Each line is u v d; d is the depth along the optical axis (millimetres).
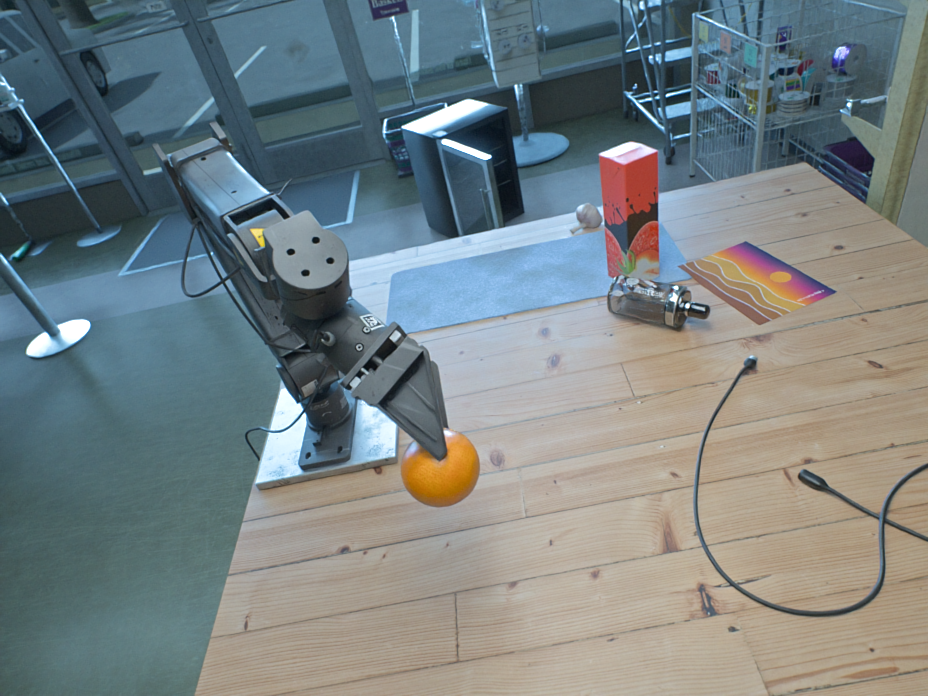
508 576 681
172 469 2235
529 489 769
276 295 542
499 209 2635
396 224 3517
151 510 2091
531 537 714
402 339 545
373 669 628
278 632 682
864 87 2485
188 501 2090
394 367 509
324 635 668
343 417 899
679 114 3315
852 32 2554
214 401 2514
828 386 806
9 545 2092
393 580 705
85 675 1648
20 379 2967
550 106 4269
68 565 1969
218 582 1802
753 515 680
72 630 1770
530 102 4230
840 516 659
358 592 702
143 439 2408
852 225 1087
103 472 2298
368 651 644
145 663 1642
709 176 3223
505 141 3054
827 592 600
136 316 3250
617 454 786
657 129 3868
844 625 573
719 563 645
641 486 740
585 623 623
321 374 823
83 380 2845
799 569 623
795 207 1172
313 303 501
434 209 3209
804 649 564
